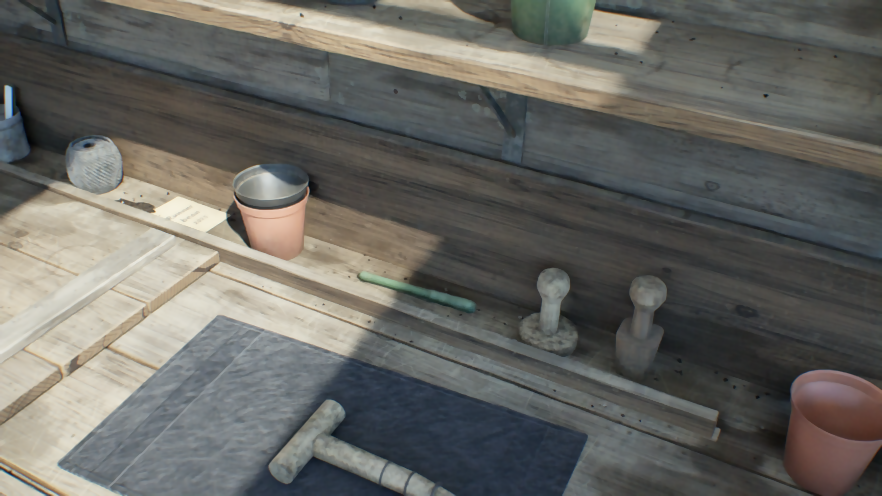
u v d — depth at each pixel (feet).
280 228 3.400
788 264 2.693
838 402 2.627
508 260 3.235
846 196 2.608
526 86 2.211
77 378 2.909
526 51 2.323
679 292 2.939
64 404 2.803
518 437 2.703
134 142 3.967
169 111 3.745
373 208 3.439
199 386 2.867
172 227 3.576
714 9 2.528
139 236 3.454
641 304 2.786
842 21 2.376
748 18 2.494
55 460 2.601
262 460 2.600
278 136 3.499
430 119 3.223
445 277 3.434
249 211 3.346
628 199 2.897
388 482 2.470
